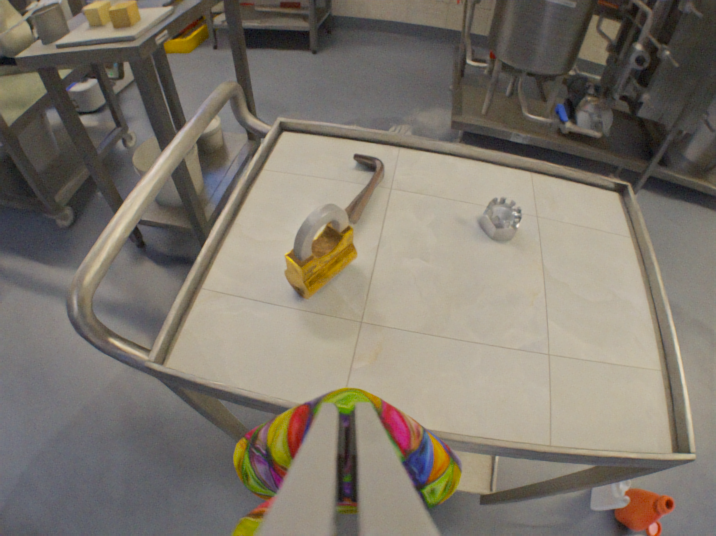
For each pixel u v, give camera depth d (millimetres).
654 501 799
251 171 516
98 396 1096
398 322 405
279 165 545
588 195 533
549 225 493
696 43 1130
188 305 411
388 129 1938
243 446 256
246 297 417
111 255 339
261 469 222
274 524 62
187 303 406
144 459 996
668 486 941
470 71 2390
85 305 312
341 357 380
